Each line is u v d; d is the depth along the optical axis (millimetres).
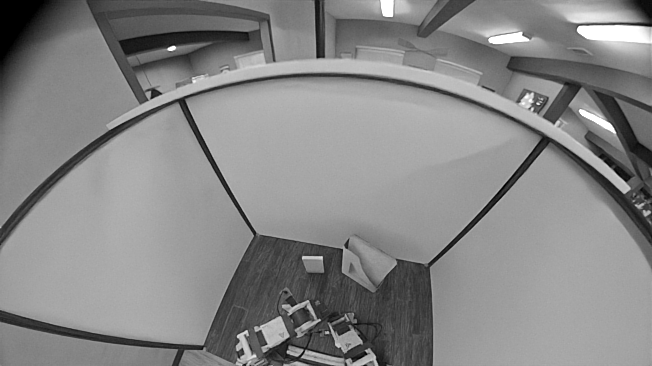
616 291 116
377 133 433
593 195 165
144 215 377
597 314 144
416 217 695
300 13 1267
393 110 365
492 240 504
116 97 373
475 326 511
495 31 1093
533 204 334
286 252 1036
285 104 393
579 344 164
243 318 811
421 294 908
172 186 456
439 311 787
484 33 1309
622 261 110
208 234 693
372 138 450
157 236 439
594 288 159
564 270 233
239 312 827
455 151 411
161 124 336
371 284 830
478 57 2046
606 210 140
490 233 518
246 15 747
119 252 312
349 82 324
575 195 207
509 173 398
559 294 237
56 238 142
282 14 1055
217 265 790
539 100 1505
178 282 556
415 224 734
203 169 573
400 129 406
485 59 2014
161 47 1166
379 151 482
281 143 512
